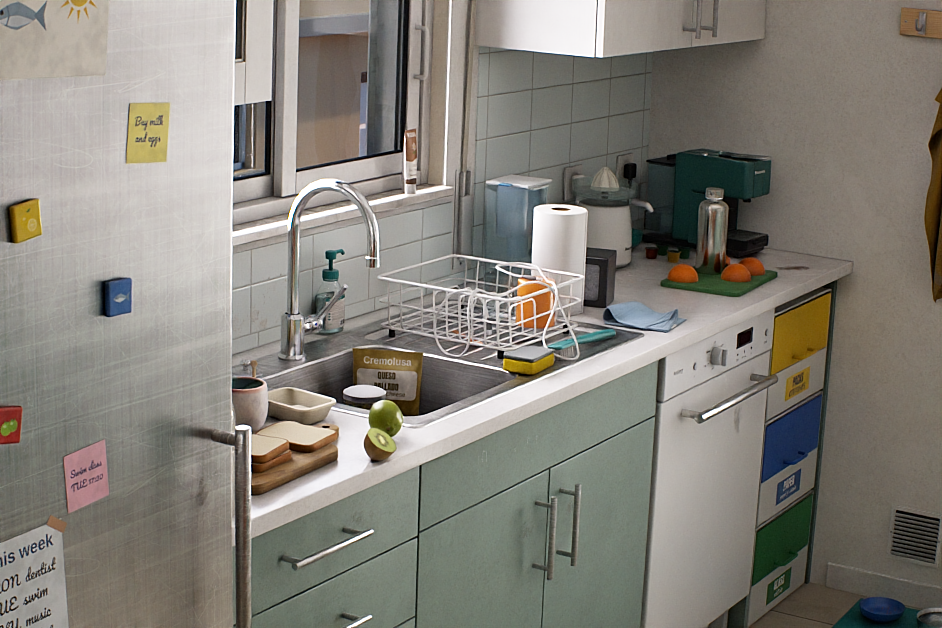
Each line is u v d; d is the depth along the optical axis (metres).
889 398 4.702
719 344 4.083
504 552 3.416
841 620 4.654
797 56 4.664
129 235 2.272
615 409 3.715
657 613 4.045
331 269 3.732
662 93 4.896
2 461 2.140
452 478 3.212
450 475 3.204
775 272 4.453
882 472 4.751
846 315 4.727
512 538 3.433
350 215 3.790
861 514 4.805
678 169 4.709
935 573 4.717
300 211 3.467
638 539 3.914
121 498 2.336
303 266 3.714
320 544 2.898
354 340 3.697
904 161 4.559
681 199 4.719
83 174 2.183
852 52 4.579
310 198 3.452
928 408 4.647
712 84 4.811
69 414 2.229
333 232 3.783
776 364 4.446
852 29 4.567
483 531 3.335
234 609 2.730
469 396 3.572
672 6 4.213
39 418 2.184
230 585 2.563
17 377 2.141
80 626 2.303
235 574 2.499
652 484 3.927
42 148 2.115
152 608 2.423
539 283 3.672
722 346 4.099
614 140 4.774
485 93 4.198
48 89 2.107
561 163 4.552
